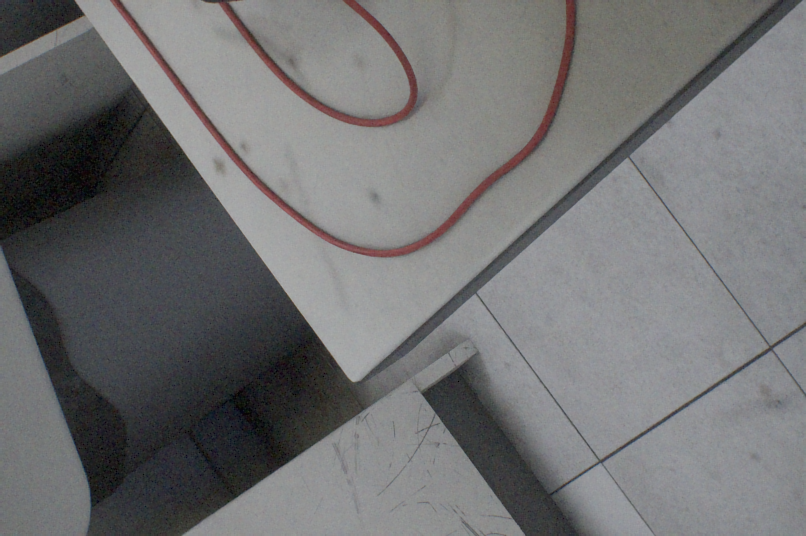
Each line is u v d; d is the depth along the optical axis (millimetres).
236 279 2096
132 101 2299
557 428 2007
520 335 1981
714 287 1752
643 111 556
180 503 2377
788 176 1629
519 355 1998
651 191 1754
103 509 2334
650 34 540
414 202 649
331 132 664
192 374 2066
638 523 1983
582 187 599
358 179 665
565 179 591
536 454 2052
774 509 1827
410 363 2139
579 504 2038
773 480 1810
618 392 1912
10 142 2168
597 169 584
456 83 607
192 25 693
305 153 680
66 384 1953
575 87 570
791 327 1705
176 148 2277
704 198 1710
